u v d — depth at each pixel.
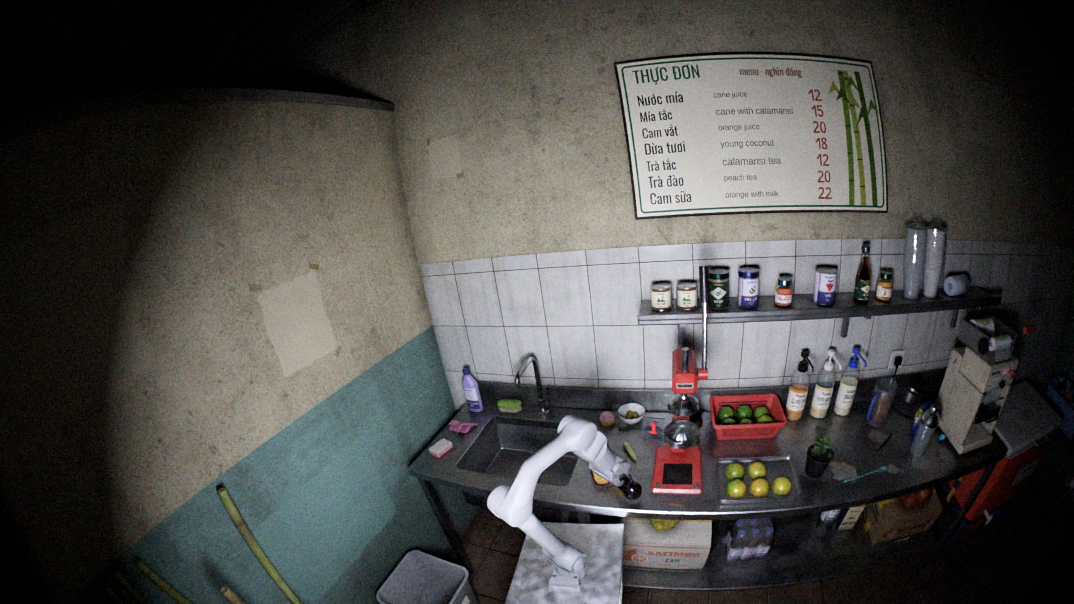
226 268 0.763
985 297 0.637
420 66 1.315
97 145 0.317
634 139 1.147
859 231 0.961
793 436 1.071
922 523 0.706
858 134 0.845
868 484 0.721
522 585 0.798
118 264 0.434
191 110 0.581
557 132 1.241
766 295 1.163
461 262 1.544
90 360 0.338
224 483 0.660
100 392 0.354
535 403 1.633
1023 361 0.597
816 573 0.901
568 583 0.769
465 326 1.645
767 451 1.047
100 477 0.285
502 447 1.650
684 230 1.205
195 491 0.561
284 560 0.765
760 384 1.266
